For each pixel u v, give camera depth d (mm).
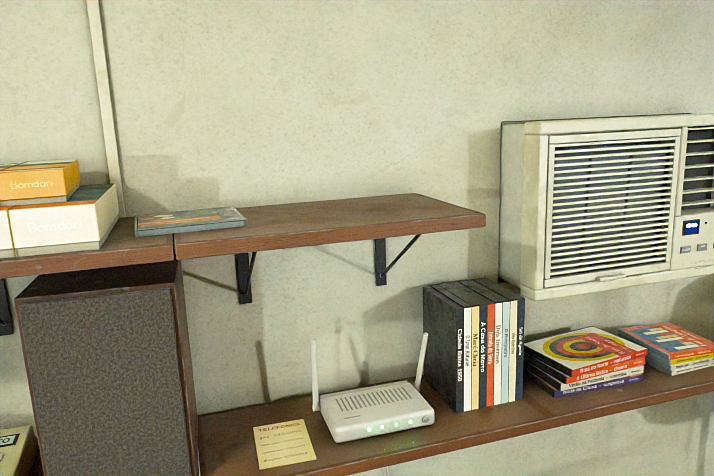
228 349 1006
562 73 1103
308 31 943
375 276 1065
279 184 977
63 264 657
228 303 990
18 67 828
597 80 1130
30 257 651
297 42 941
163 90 893
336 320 1058
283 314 1025
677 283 1298
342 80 976
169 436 778
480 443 914
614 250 1103
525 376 1099
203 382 1004
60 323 713
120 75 871
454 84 1040
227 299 988
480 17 1030
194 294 969
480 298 983
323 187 1002
